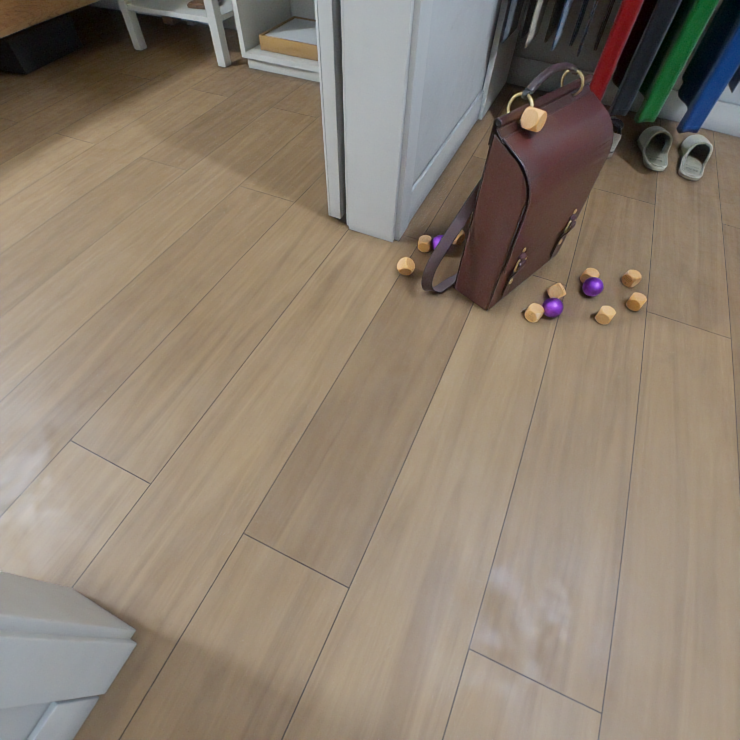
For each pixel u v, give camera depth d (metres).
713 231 1.084
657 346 0.855
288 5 1.661
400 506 0.658
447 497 0.668
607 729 0.504
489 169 0.692
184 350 0.821
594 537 0.637
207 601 0.576
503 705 0.517
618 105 1.084
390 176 0.884
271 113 1.390
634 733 0.501
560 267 0.984
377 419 0.745
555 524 0.647
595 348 0.848
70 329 0.845
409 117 0.784
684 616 0.576
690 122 1.045
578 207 0.871
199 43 1.752
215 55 1.676
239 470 0.685
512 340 0.854
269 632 0.557
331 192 0.993
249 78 1.550
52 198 1.099
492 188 0.709
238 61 1.643
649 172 1.241
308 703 0.514
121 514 0.640
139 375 0.785
